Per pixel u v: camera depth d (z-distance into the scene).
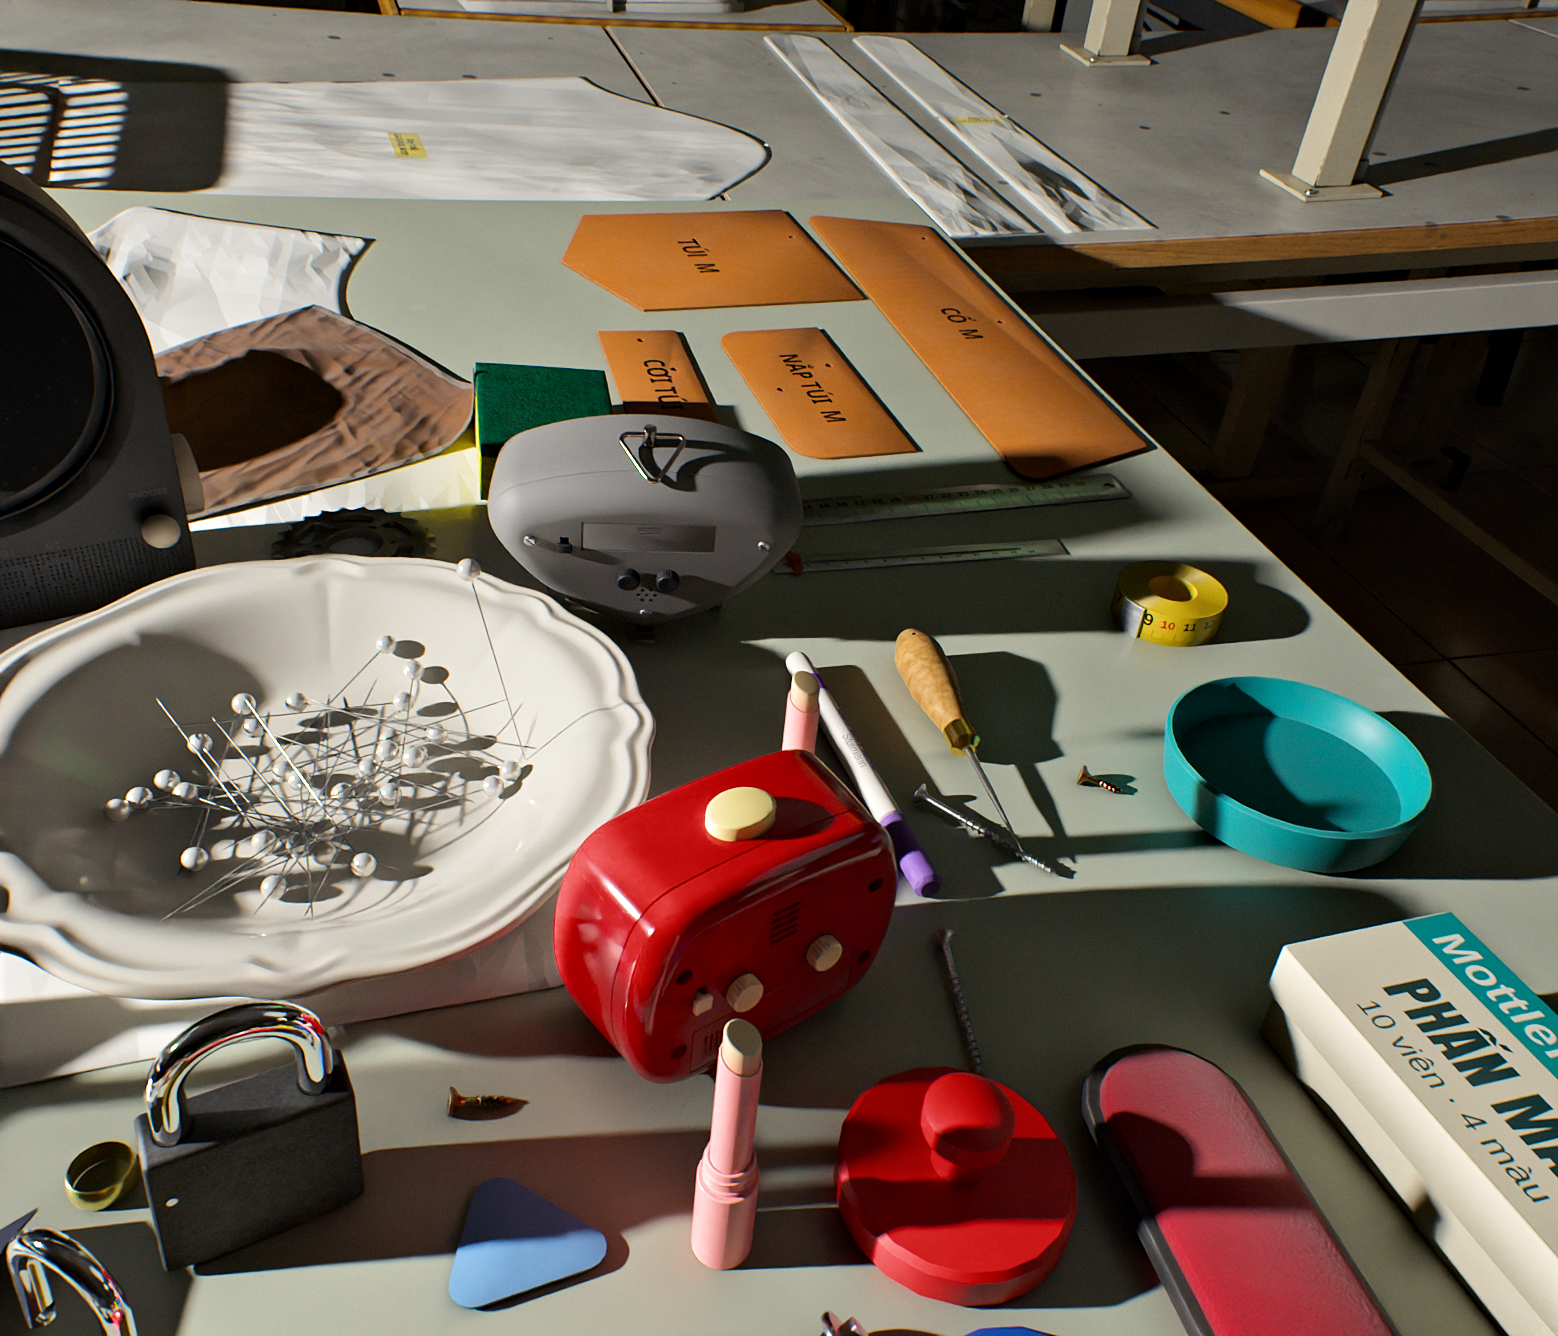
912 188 1.336
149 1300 0.391
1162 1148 0.431
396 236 1.001
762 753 0.588
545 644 0.573
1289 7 2.077
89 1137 0.427
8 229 0.532
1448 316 1.417
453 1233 0.410
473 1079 0.450
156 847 0.503
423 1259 0.403
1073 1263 0.419
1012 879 0.541
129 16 1.510
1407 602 2.282
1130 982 0.506
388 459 0.750
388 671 0.585
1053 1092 0.465
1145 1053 0.459
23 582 0.600
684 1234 0.415
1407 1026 0.449
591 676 0.558
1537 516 2.539
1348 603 2.266
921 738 0.605
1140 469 0.820
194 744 0.535
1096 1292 0.413
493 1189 0.418
